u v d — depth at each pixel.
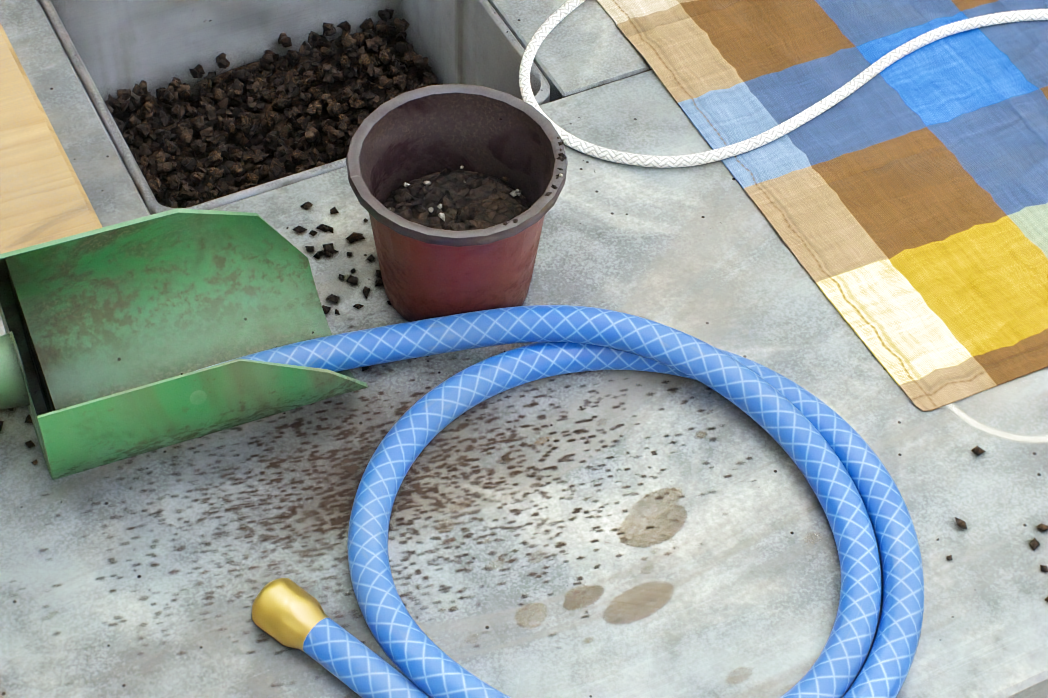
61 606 0.637
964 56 0.825
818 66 0.819
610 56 0.822
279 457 0.679
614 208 0.763
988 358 0.716
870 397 0.704
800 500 0.673
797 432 0.671
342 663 0.609
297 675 0.622
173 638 0.630
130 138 0.884
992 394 0.707
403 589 0.645
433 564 0.651
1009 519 0.671
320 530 0.658
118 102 0.896
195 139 0.902
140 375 0.696
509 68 0.838
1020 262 0.748
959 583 0.653
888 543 0.648
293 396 0.656
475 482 0.673
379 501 0.651
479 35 0.858
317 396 0.664
